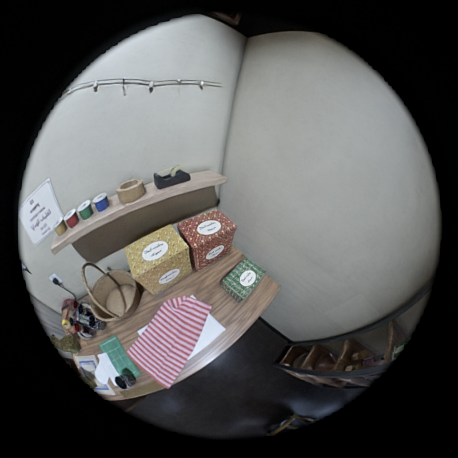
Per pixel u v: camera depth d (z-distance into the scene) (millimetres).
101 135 169
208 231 585
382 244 206
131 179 346
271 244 667
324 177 343
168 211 609
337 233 372
